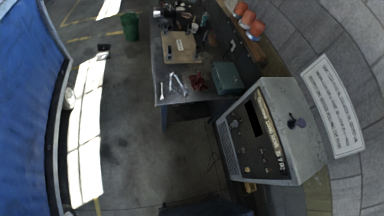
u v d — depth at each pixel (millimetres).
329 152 471
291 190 695
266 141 583
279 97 557
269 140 563
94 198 1275
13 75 517
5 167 314
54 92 1212
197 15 1625
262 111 595
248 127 713
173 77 1123
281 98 558
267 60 842
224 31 1307
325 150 495
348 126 374
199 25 1522
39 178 697
